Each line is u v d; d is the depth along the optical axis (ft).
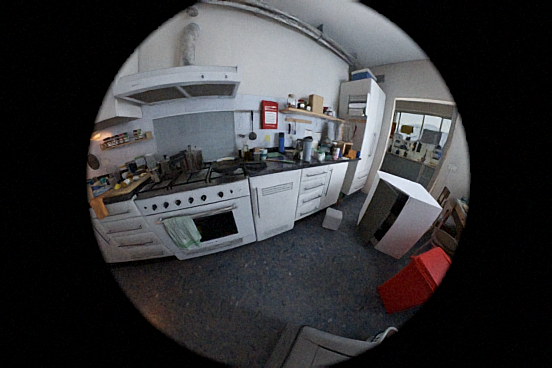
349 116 5.020
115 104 0.976
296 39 2.954
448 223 1.873
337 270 2.821
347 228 4.448
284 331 1.325
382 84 4.311
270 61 3.105
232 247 3.367
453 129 1.943
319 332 0.568
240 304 1.956
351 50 3.598
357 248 3.459
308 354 0.394
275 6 1.790
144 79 1.008
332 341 0.426
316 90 4.443
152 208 1.663
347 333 1.197
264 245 3.796
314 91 4.425
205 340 0.999
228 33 2.051
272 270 2.945
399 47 2.063
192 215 2.149
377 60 3.596
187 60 1.675
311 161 3.614
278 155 4.109
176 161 1.897
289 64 3.419
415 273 1.125
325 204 4.973
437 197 2.917
